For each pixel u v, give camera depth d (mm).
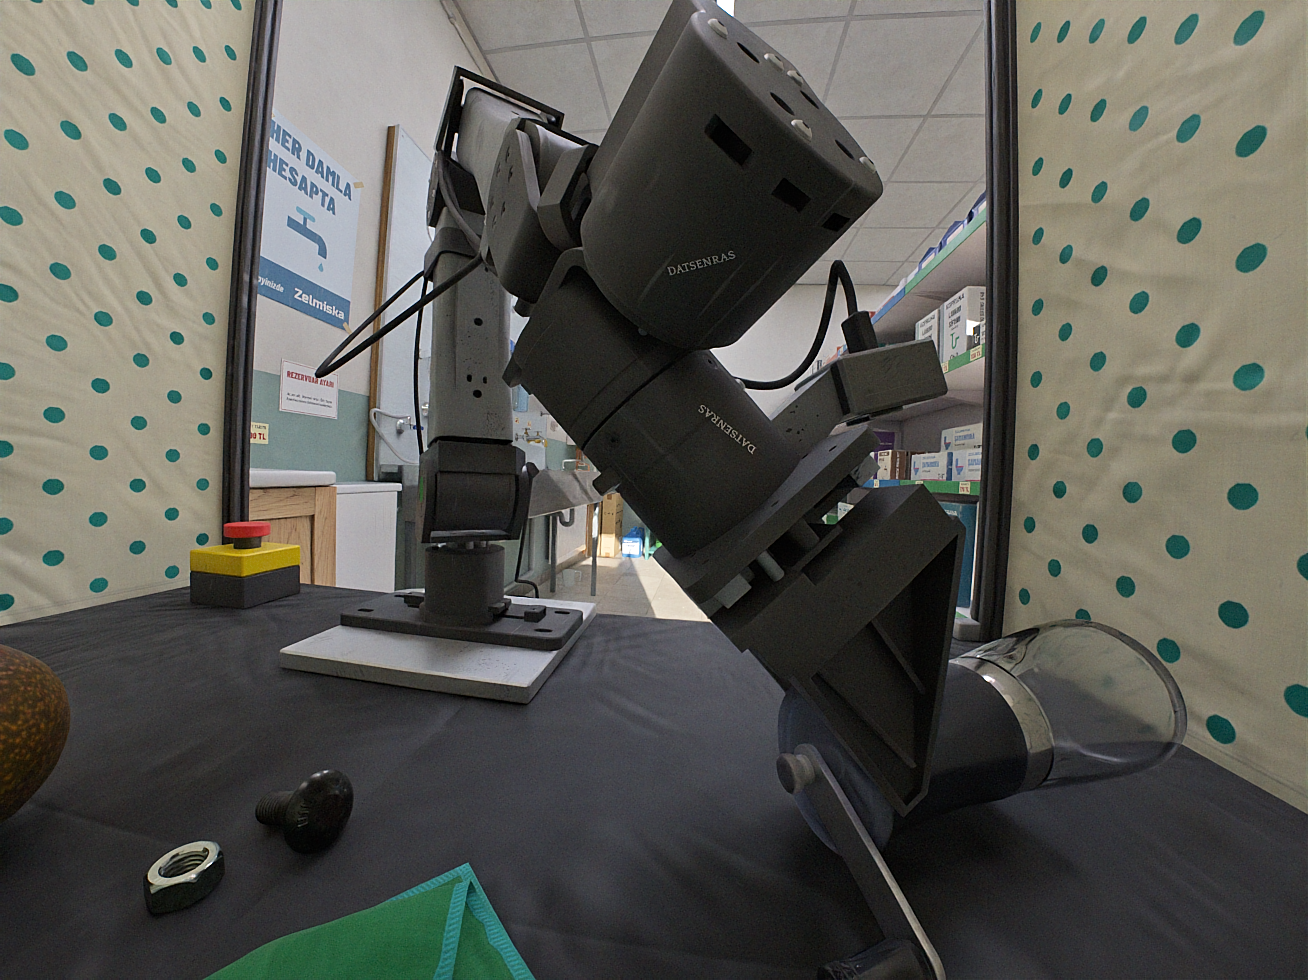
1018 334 395
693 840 172
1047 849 166
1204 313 235
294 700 258
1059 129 342
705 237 103
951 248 1232
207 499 490
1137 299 277
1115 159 292
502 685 276
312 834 150
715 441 146
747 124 85
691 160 94
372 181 1490
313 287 1291
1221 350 226
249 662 302
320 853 154
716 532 149
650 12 1887
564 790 199
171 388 447
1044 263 362
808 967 123
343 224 1382
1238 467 217
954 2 1753
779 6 1831
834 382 168
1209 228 232
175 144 431
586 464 4278
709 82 85
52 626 333
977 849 167
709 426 146
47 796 166
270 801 163
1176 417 251
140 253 410
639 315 123
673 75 92
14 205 322
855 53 2029
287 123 1157
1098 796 195
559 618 374
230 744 211
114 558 402
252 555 417
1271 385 203
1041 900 144
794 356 4749
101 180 375
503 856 160
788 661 118
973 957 125
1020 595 380
